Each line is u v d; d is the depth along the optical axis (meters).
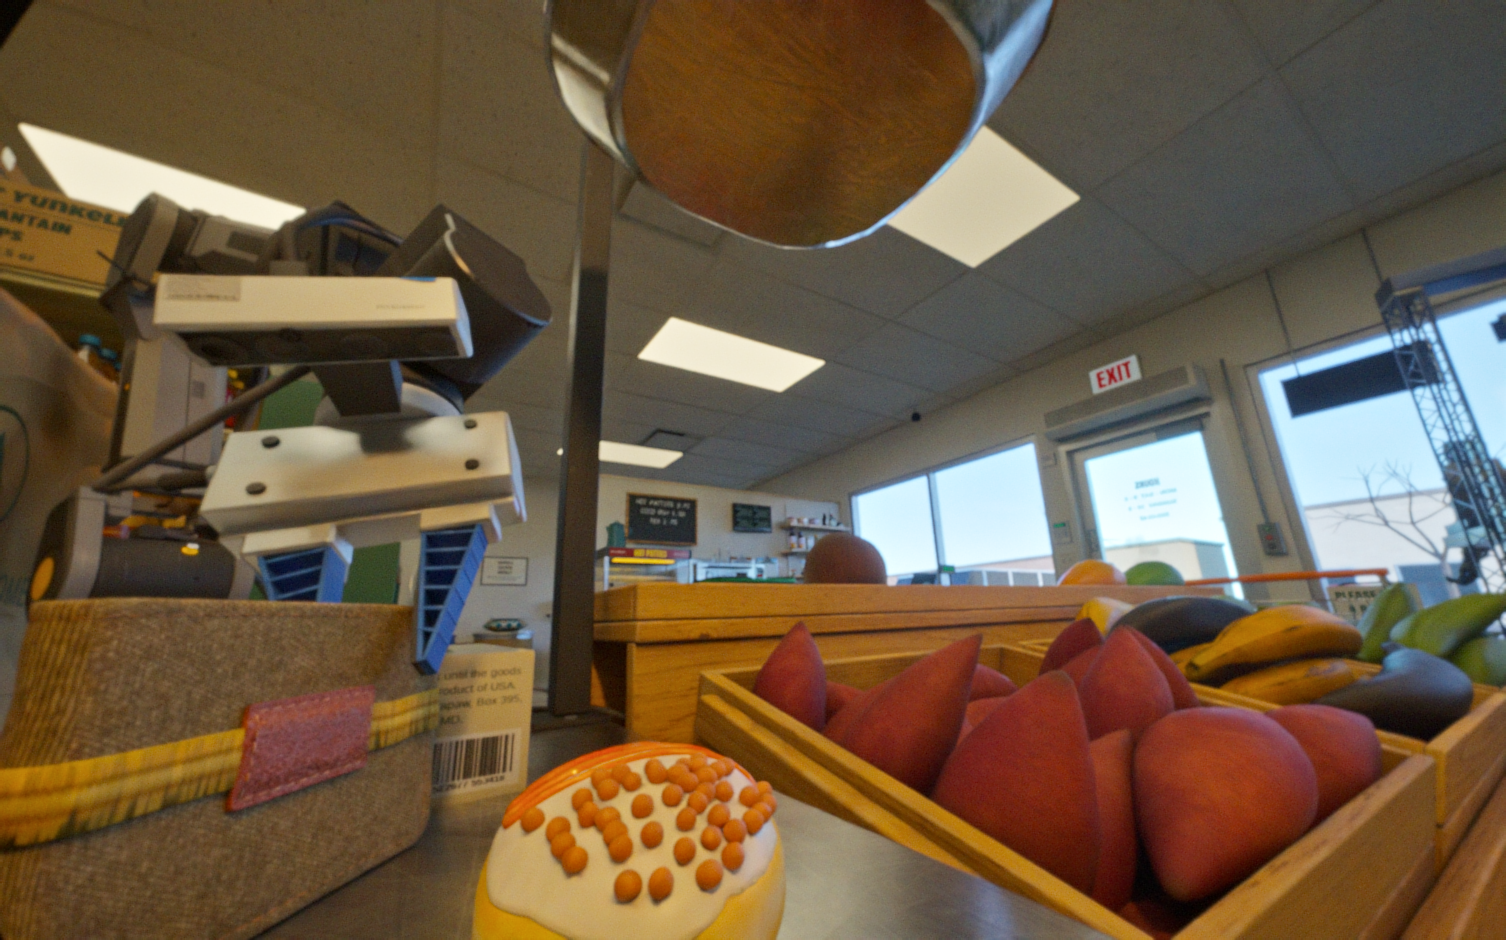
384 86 1.836
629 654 0.430
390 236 0.290
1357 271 2.735
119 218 1.426
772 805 0.127
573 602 0.465
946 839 0.212
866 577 0.612
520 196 2.305
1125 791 0.261
